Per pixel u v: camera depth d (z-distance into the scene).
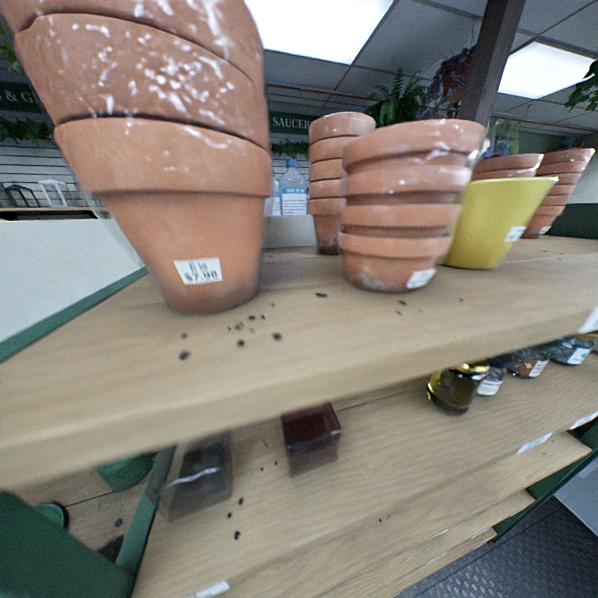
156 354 0.130
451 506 0.478
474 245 0.276
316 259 0.371
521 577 0.850
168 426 0.101
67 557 0.150
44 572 0.135
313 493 0.270
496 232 0.259
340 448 0.320
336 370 0.118
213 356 0.127
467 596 0.810
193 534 0.237
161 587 0.204
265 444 0.326
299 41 1.391
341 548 0.421
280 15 1.203
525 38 1.405
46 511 0.463
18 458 0.085
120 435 0.095
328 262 0.349
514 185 0.229
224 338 0.145
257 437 0.338
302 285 0.247
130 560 0.220
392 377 0.138
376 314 0.175
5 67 1.606
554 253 0.391
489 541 0.925
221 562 0.218
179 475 0.290
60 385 0.107
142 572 0.213
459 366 0.326
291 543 0.230
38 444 0.085
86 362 0.124
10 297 0.396
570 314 0.173
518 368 0.442
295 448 0.321
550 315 0.169
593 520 0.850
